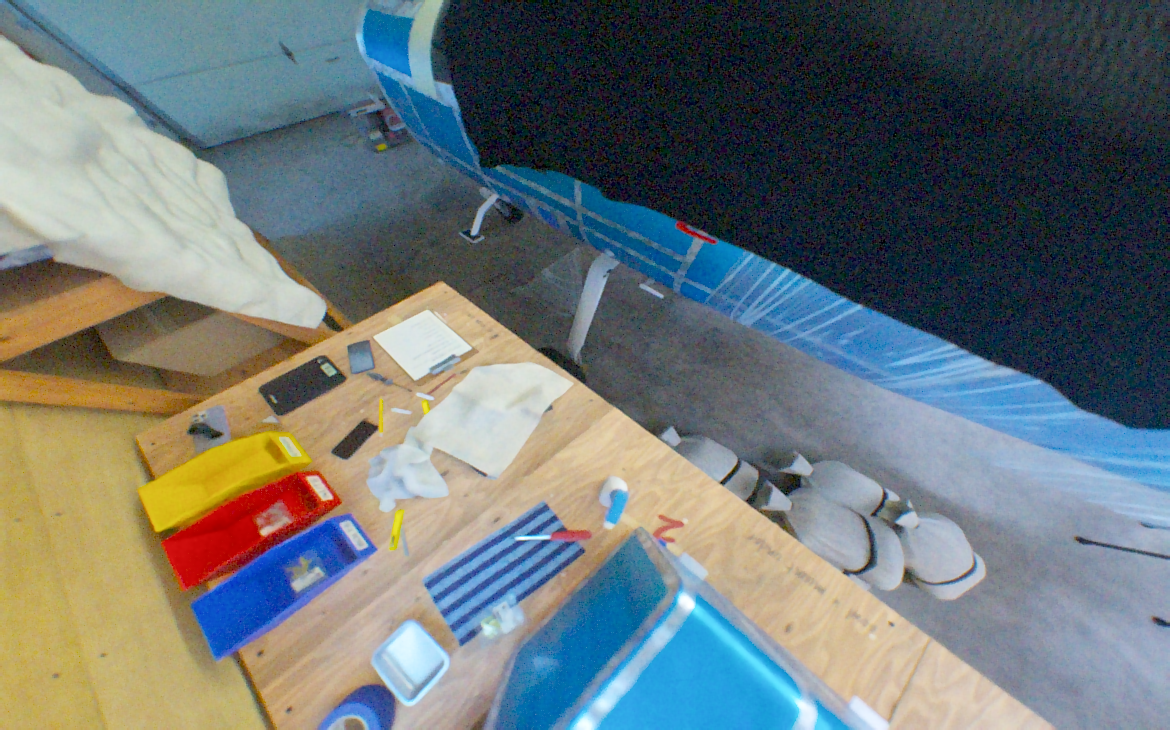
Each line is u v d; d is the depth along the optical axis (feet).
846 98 1.306
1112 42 0.967
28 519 1.986
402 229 7.389
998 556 3.961
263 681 1.909
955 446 4.681
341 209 7.808
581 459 2.584
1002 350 1.605
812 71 1.312
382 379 2.910
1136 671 3.409
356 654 1.970
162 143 3.010
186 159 3.141
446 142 3.655
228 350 3.488
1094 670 3.415
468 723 1.813
